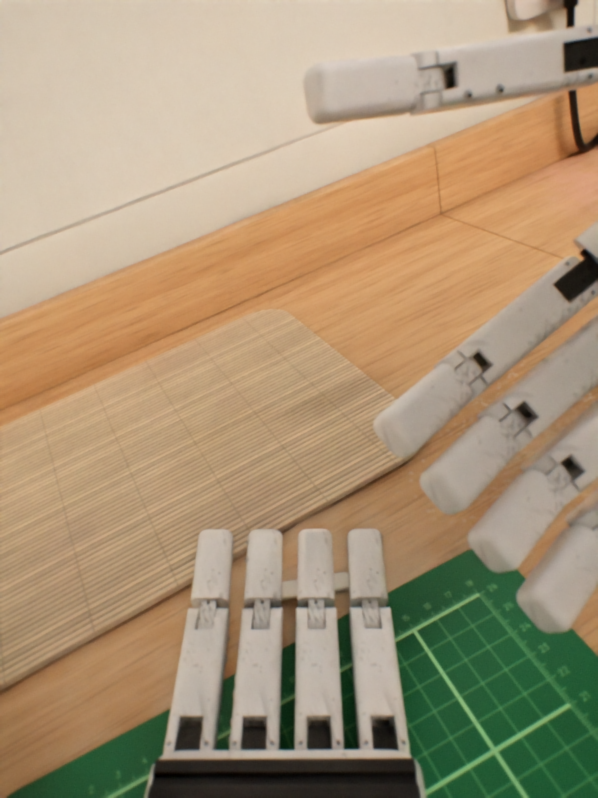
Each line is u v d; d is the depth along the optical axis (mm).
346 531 289
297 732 189
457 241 503
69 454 382
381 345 407
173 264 460
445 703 214
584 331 182
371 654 208
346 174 514
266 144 472
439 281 457
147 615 276
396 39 481
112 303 453
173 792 161
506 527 160
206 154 455
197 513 315
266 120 463
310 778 166
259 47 438
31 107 392
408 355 391
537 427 177
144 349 477
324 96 152
